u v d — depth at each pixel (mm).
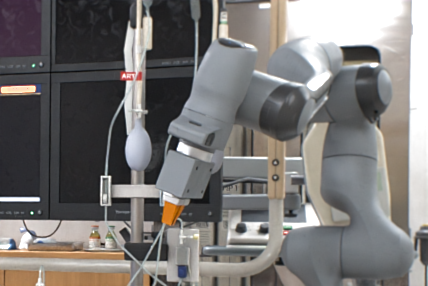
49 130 2238
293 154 3435
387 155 3374
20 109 2268
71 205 2214
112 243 3856
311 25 3436
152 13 2163
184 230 1660
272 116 1465
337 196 1831
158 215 2142
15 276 3627
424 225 2559
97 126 2201
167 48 2149
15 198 2266
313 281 1826
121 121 2181
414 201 3834
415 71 3847
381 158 2362
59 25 2239
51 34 2243
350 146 1841
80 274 3578
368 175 1832
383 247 1769
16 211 2261
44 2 2250
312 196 2396
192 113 1449
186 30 2135
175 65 2138
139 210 1677
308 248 1826
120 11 2189
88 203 2200
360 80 1768
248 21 3479
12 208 2264
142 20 1679
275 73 1689
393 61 3379
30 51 2263
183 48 2136
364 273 1796
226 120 1445
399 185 3363
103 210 2187
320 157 2390
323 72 1620
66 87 2229
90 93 2209
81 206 2205
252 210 2791
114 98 2188
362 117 1825
